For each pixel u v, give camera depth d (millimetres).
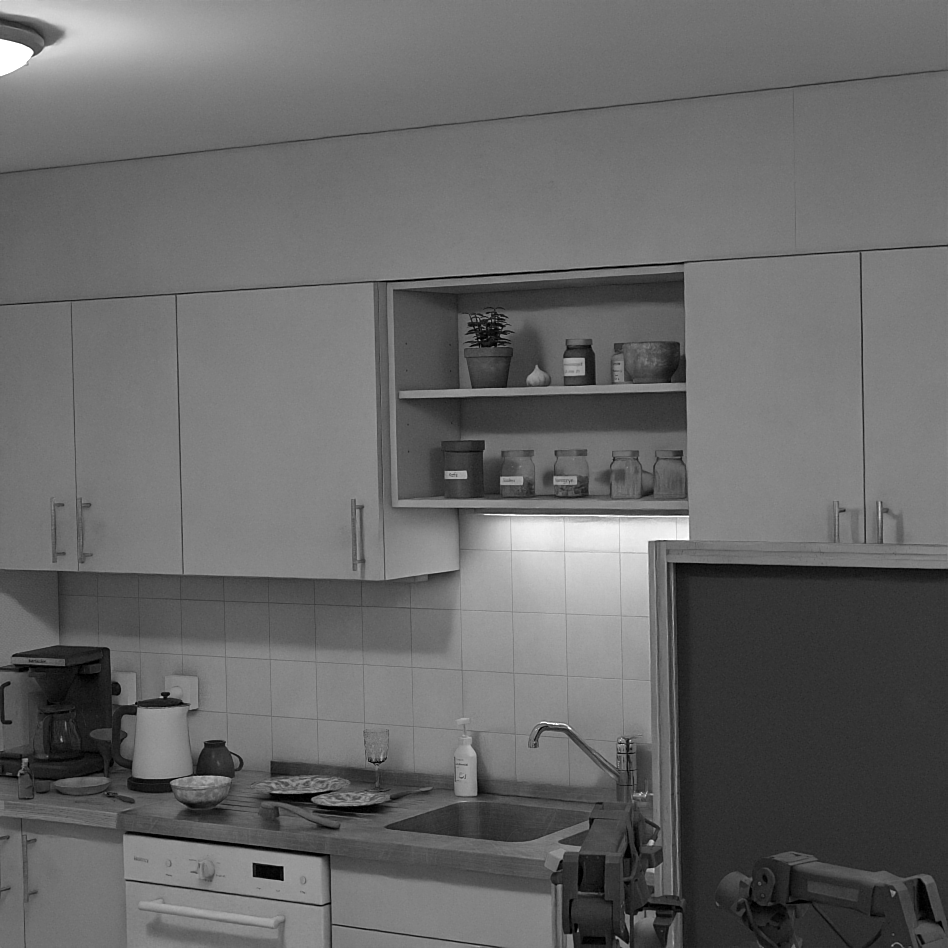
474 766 5119
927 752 3799
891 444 4223
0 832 5272
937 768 3790
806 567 3917
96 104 4377
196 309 5169
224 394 5132
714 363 4426
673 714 4066
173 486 5229
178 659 5688
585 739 5021
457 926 4548
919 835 3814
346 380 4935
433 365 5062
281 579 5491
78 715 5622
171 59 3849
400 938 4630
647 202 4521
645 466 4895
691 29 3659
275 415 5050
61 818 5108
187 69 3963
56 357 5423
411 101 4431
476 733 5185
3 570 5737
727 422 4414
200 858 4893
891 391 4219
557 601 5048
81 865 5130
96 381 5352
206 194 5167
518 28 3613
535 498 4829
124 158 5292
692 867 4072
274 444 5055
